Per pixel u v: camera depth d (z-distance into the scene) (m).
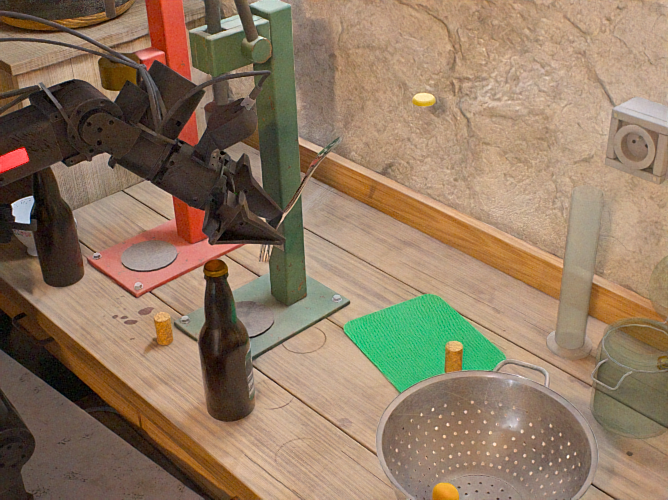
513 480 1.161
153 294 1.550
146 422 1.479
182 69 1.496
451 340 1.416
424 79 1.588
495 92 1.483
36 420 1.273
